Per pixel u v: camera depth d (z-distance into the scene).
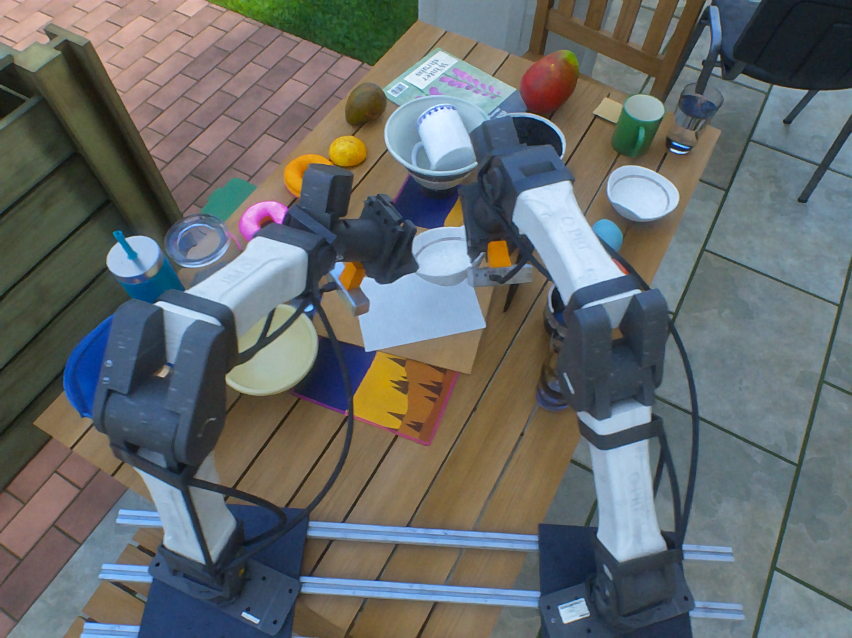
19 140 1.198
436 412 0.943
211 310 0.513
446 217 1.140
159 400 0.497
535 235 0.659
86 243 1.461
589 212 1.155
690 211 2.113
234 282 0.564
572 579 0.801
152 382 0.511
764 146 2.285
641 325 0.572
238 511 0.839
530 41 1.810
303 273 0.655
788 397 1.762
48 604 1.458
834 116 2.369
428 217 1.140
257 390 0.881
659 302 0.564
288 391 0.959
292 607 0.778
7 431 1.508
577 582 0.799
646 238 1.125
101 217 1.466
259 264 0.602
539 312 1.040
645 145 1.203
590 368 0.574
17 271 1.326
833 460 1.669
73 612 1.450
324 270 0.698
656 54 1.612
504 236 0.855
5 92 1.489
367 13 2.652
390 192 1.172
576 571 0.806
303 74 2.446
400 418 0.937
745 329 1.875
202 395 0.490
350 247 0.767
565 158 1.225
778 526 1.576
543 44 1.817
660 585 0.669
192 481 0.519
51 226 1.352
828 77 1.667
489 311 1.040
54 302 1.454
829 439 1.699
